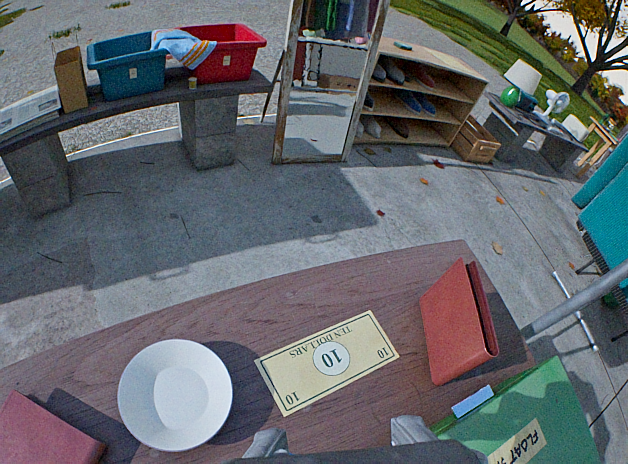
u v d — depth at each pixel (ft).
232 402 1.000
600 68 17.987
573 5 12.903
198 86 3.336
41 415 0.897
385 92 5.172
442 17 16.885
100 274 3.844
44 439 0.878
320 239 4.504
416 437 0.379
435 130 6.058
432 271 1.396
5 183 4.104
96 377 1.034
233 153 4.532
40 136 2.848
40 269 3.743
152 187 4.391
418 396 1.193
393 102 5.050
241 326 1.165
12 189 4.080
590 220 1.721
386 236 4.745
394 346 1.239
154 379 1.037
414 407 1.177
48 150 3.127
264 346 1.156
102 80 2.701
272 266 4.235
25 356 3.395
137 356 0.996
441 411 1.191
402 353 1.236
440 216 5.164
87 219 4.069
